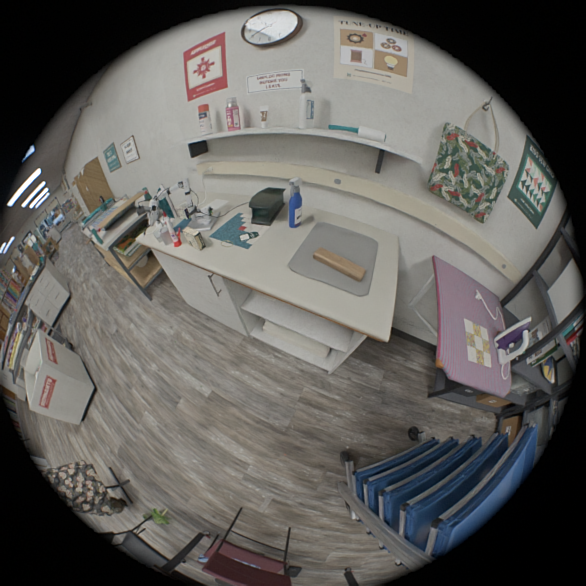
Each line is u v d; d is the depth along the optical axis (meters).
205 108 0.524
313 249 0.723
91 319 1.551
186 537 0.413
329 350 1.328
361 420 1.109
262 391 1.257
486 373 0.410
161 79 0.337
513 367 0.403
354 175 0.702
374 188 0.675
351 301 0.603
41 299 1.064
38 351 0.569
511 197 0.261
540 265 0.258
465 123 0.198
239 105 0.556
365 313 0.577
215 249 0.755
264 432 1.088
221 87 0.457
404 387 1.215
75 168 1.457
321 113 0.505
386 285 0.641
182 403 1.169
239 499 0.765
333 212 0.924
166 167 1.060
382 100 0.341
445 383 1.078
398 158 0.529
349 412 1.152
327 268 0.666
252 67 0.340
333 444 1.024
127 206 1.080
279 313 1.069
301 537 0.545
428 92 0.195
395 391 1.206
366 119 0.451
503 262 0.472
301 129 0.496
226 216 0.909
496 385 0.367
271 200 0.794
